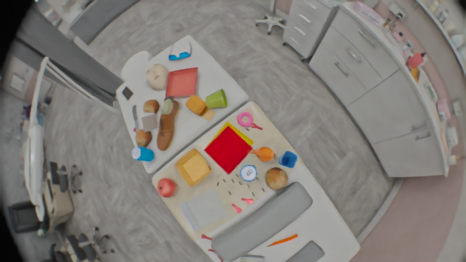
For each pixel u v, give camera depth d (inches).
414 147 27.91
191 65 30.67
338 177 49.79
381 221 39.84
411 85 21.06
